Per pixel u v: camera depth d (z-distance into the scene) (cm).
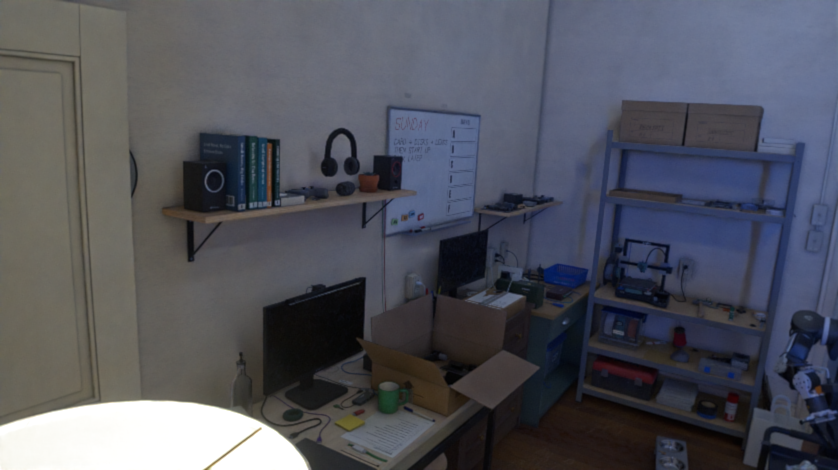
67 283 136.8
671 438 344.9
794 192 301.5
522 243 432.0
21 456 47.4
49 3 122.9
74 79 130.8
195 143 183.6
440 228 307.9
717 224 367.8
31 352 132.0
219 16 183.3
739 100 350.9
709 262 373.6
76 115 132.4
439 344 264.1
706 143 331.7
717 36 352.5
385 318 232.9
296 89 216.9
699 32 357.8
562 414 369.7
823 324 192.4
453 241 311.1
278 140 186.5
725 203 348.3
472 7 317.4
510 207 358.1
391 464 181.6
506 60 362.9
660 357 362.8
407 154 284.1
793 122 336.5
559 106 414.8
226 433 51.8
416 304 251.9
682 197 377.5
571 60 405.3
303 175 227.3
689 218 376.8
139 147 167.6
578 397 386.2
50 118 127.8
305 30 215.9
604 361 382.9
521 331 328.3
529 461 314.5
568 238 424.8
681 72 367.1
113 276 145.7
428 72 290.5
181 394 193.5
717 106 325.3
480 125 346.5
